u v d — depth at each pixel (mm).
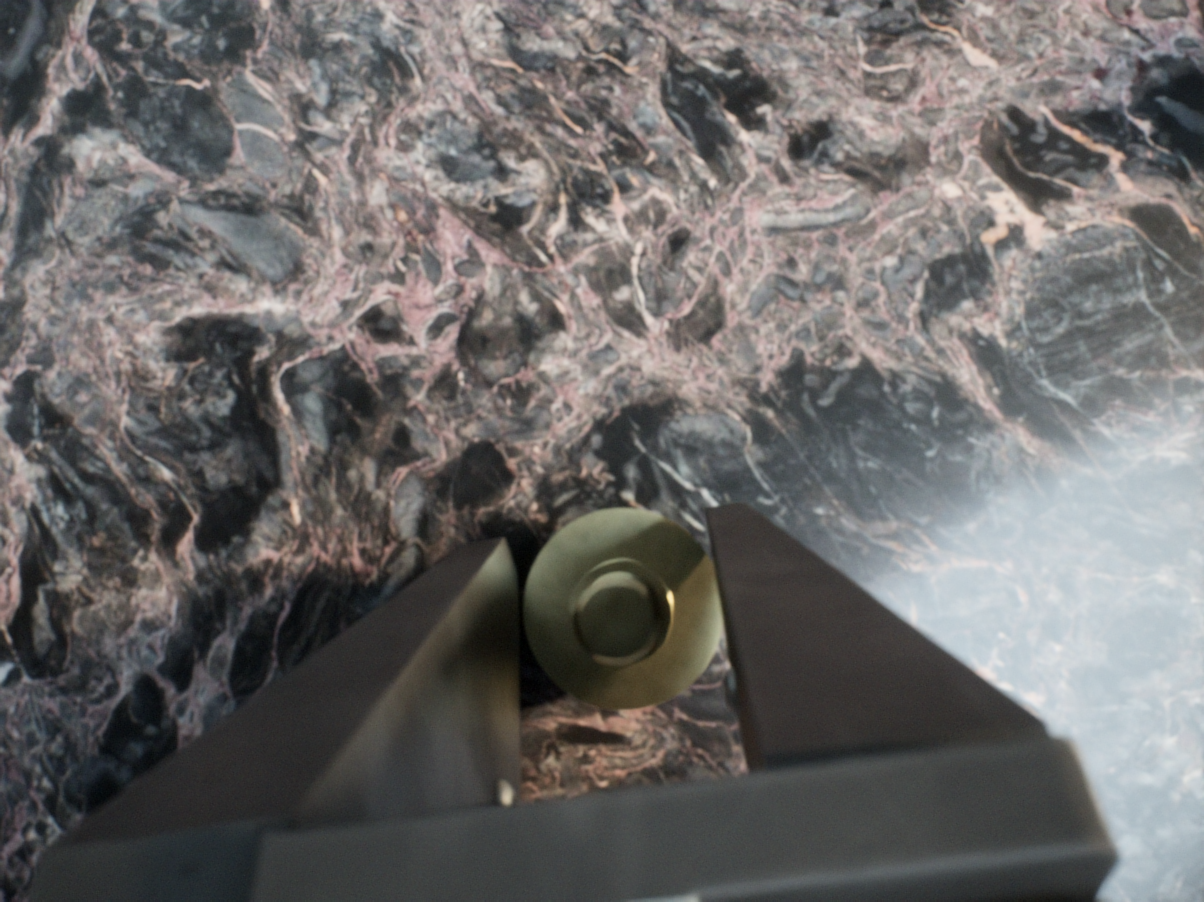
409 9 200
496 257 194
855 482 187
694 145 194
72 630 191
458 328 193
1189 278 187
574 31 198
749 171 193
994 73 193
